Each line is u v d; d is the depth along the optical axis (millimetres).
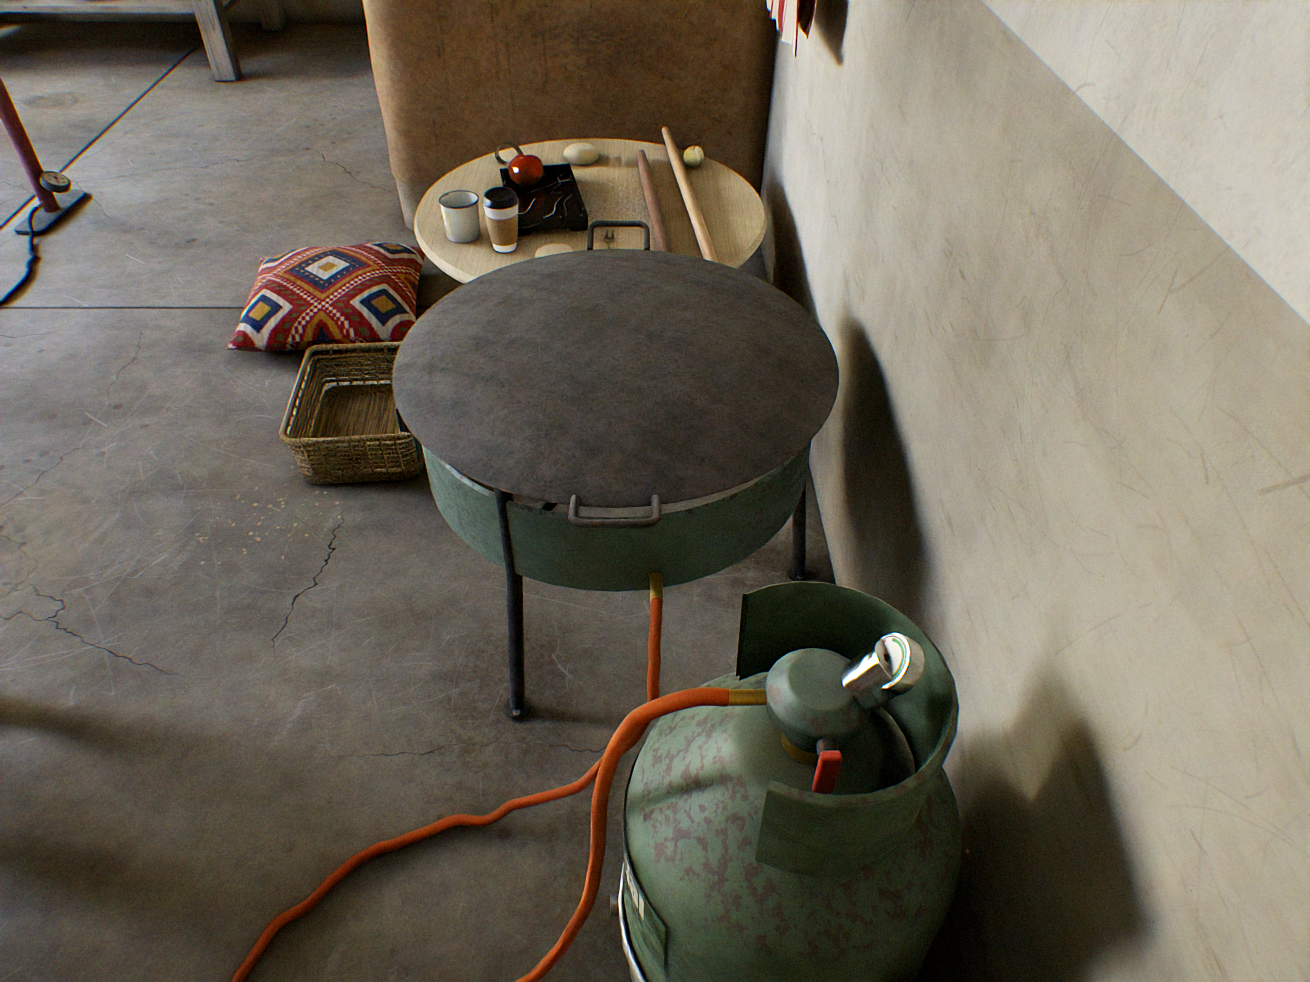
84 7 3143
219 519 1625
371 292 1999
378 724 1321
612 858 1180
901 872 721
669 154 2046
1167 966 588
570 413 1086
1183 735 569
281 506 1651
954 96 964
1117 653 646
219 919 1117
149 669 1386
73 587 1504
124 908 1125
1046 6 751
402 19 2065
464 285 1361
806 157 1770
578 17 2070
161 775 1257
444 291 2209
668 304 1249
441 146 2264
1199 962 555
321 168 2717
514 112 2211
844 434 1467
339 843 1189
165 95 3135
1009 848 833
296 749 1289
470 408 1111
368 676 1382
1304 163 465
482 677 1384
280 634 1438
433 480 1215
